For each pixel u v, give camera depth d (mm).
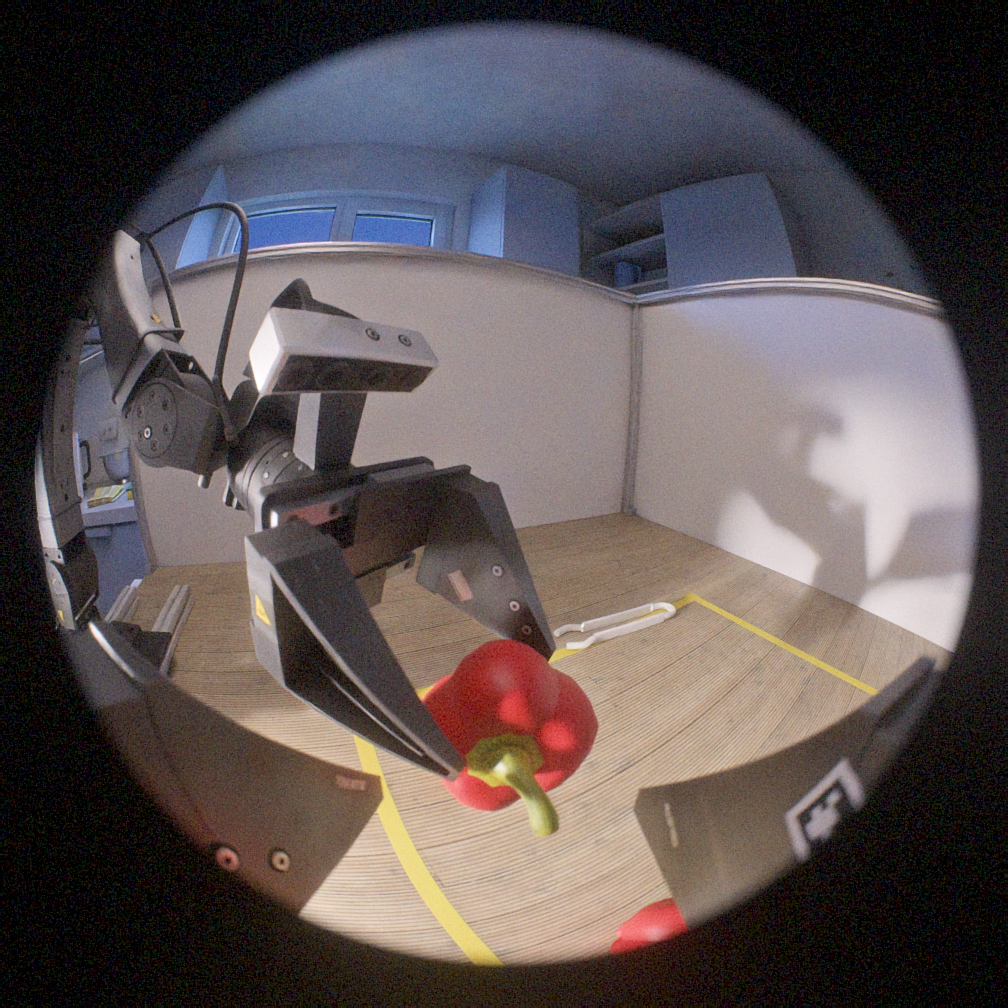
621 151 1086
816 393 442
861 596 367
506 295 645
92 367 556
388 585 511
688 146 868
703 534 709
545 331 702
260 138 564
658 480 816
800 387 471
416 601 474
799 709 226
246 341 451
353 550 148
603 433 831
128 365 105
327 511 133
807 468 481
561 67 475
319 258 469
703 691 295
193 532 467
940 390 168
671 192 1059
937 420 191
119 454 660
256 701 244
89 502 437
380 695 93
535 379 717
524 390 712
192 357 165
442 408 645
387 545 170
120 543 505
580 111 799
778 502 543
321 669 117
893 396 287
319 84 359
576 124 913
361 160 1008
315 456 150
